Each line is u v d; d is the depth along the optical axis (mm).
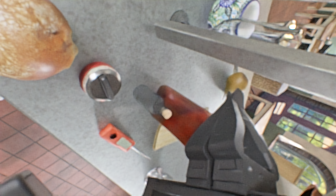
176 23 277
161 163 586
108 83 237
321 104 4447
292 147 3811
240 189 78
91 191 1877
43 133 1199
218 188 87
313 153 3471
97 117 310
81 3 210
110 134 331
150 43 311
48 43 164
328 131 4019
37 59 160
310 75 144
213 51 219
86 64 251
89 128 310
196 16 357
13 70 158
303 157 3689
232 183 83
